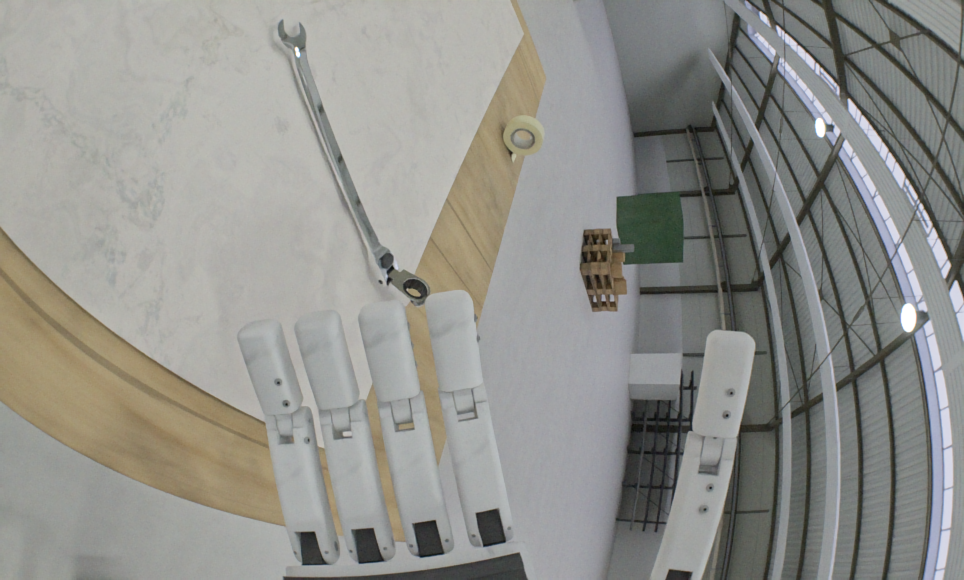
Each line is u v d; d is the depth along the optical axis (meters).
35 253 0.072
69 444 0.079
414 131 0.316
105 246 0.105
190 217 0.146
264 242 0.187
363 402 0.116
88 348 0.097
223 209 0.163
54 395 0.077
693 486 0.086
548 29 4.849
